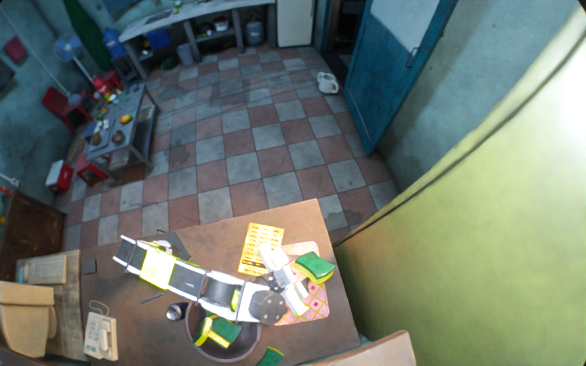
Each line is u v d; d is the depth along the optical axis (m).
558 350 0.062
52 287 0.624
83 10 1.361
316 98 2.201
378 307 0.535
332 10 2.041
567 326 0.062
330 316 0.685
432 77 1.026
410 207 0.335
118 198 1.651
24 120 1.150
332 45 2.552
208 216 1.609
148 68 2.473
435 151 1.195
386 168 1.828
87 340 0.513
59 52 1.553
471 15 0.590
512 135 0.131
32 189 1.273
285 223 0.840
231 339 0.574
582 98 0.053
